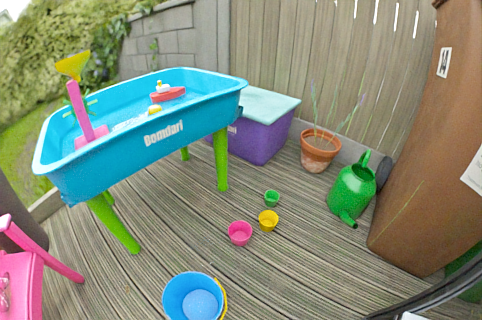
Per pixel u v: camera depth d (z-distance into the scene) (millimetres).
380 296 452
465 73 167
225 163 751
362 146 927
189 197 816
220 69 1244
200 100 435
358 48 679
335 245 640
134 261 568
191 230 694
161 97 657
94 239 602
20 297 154
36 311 171
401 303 279
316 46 806
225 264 594
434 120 345
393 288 462
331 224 718
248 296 508
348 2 568
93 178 330
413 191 398
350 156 1007
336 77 835
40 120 1703
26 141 1278
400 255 497
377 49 619
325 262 589
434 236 367
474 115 177
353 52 706
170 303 402
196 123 489
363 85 763
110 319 383
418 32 432
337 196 713
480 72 122
